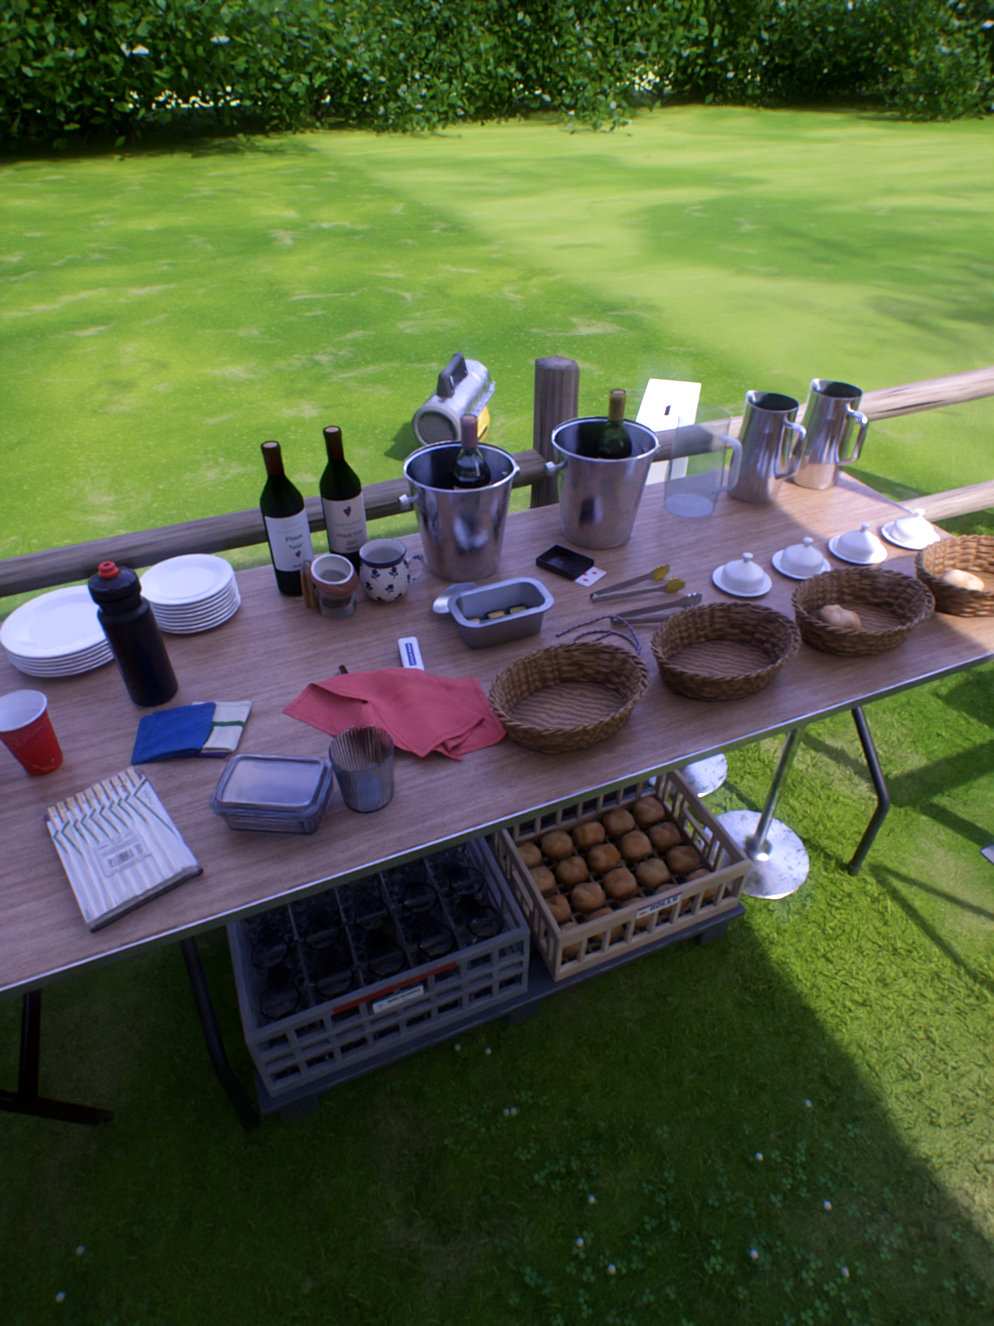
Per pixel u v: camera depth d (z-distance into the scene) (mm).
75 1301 1241
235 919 945
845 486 1768
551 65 15705
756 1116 1444
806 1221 1317
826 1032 1563
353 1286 1253
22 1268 1274
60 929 914
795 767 2116
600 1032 1565
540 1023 1580
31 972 873
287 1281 1259
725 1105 1459
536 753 1129
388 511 1747
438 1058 1527
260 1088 1384
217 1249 1292
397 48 13809
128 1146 1411
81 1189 1349
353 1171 1379
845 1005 1599
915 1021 1579
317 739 1154
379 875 1595
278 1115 1450
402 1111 1454
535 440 1821
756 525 1634
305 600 1388
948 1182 1360
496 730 1162
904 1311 1225
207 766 1113
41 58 10331
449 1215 1327
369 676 1222
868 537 1507
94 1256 1286
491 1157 1394
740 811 1988
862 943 1712
